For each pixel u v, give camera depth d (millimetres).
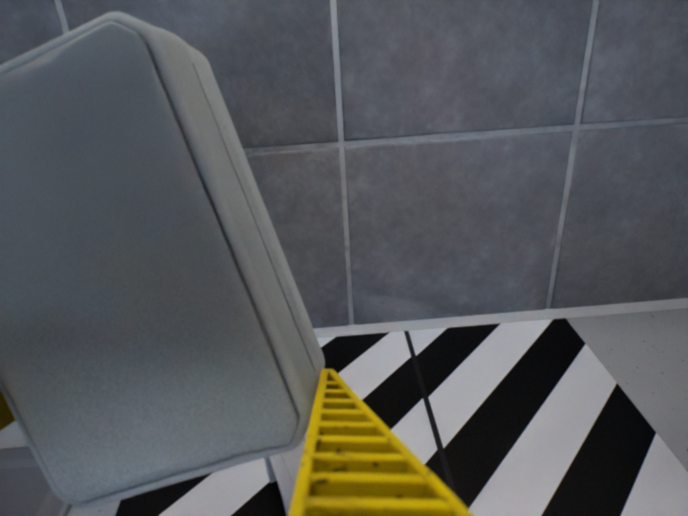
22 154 130
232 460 146
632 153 328
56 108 127
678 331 357
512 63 299
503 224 348
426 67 297
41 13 274
